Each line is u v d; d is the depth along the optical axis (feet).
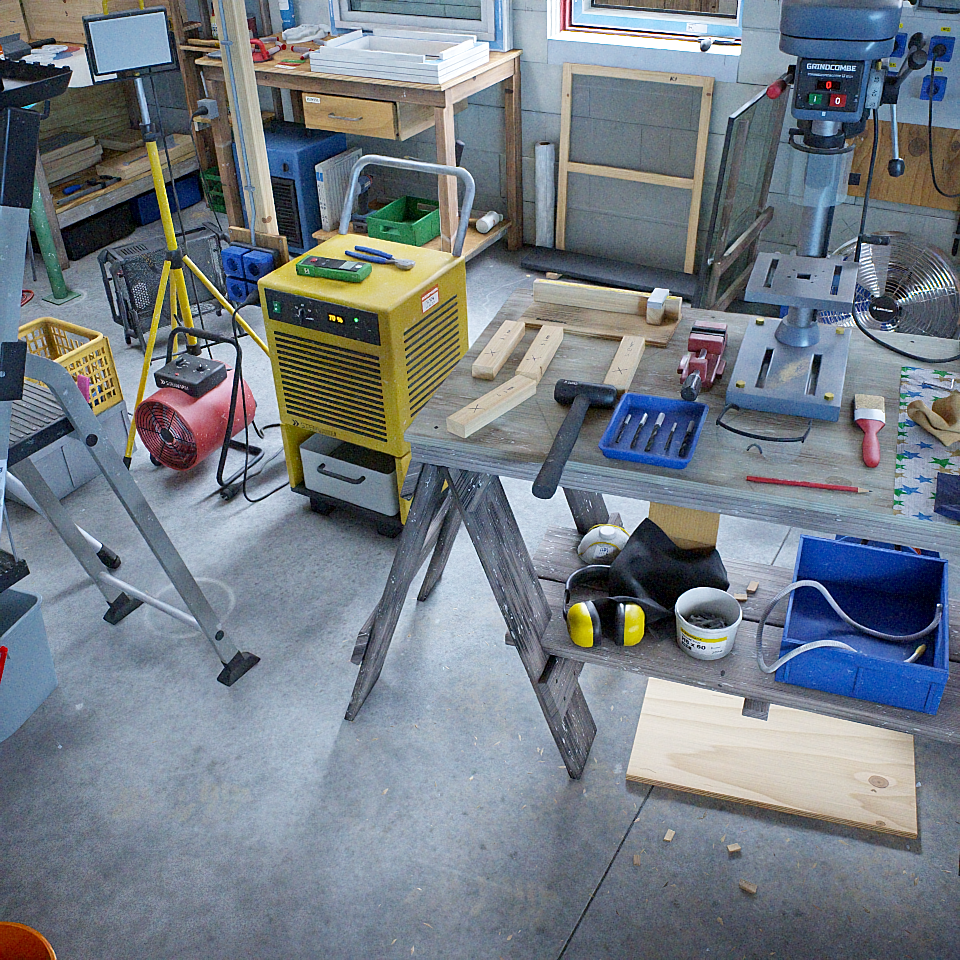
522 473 6.016
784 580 7.541
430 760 7.650
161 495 10.583
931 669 6.226
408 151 15.844
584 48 13.615
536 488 5.529
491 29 13.820
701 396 6.356
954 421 5.794
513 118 14.380
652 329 7.030
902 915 6.481
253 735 7.906
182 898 6.770
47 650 8.178
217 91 14.574
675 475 5.673
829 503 5.413
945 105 11.299
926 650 6.839
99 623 9.013
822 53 5.102
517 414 6.258
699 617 7.118
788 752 7.512
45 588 9.429
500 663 8.447
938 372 6.492
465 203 9.117
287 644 8.718
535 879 6.801
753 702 6.727
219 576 9.486
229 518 10.216
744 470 5.689
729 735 7.664
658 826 7.104
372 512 9.749
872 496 5.450
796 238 13.484
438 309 9.045
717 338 6.568
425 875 6.855
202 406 10.267
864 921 6.460
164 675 8.466
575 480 5.913
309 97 13.748
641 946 6.385
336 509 10.276
